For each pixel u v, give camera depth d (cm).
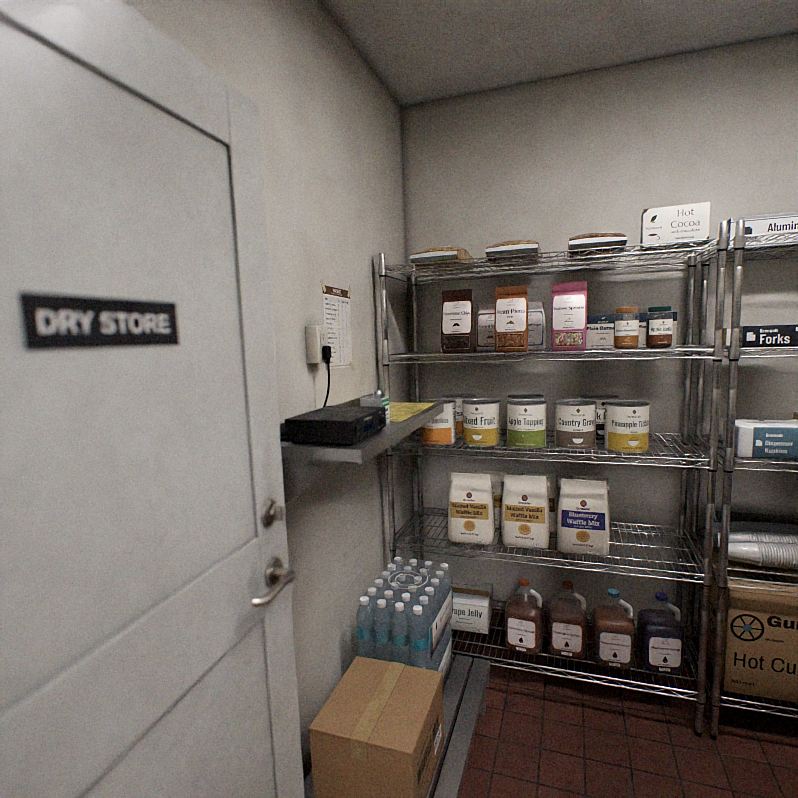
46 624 62.3
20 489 59.2
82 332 66.1
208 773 92.1
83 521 67.3
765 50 188.5
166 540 82.0
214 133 91.9
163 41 79.6
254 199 104.5
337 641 175.9
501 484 223.6
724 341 184.2
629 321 178.0
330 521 170.0
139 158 76.2
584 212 216.4
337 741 134.9
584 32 181.1
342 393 178.1
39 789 60.5
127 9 72.7
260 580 107.3
